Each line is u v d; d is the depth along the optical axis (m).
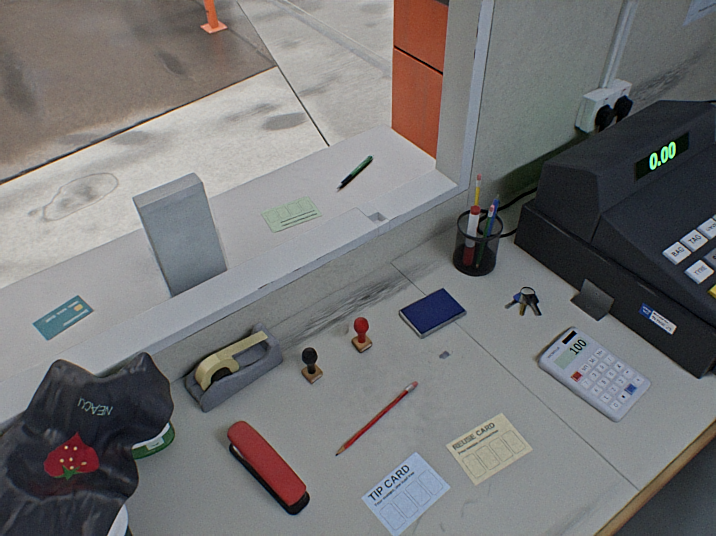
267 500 0.803
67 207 2.721
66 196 2.779
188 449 0.860
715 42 1.414
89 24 4.165
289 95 3.375
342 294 1.063
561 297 1.041
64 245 2.538
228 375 0.892
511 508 0.784
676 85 1.424
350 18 4.092
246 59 3.708
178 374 0.943
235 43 3.874
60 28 4.132
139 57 3.776
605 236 0.952
